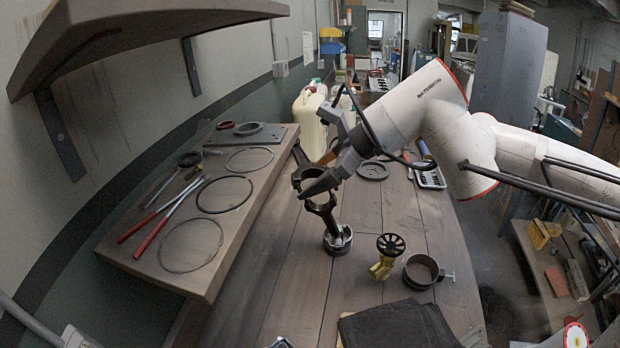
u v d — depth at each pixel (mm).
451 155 262
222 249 231
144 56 283
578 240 1157
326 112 327
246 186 316
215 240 242
